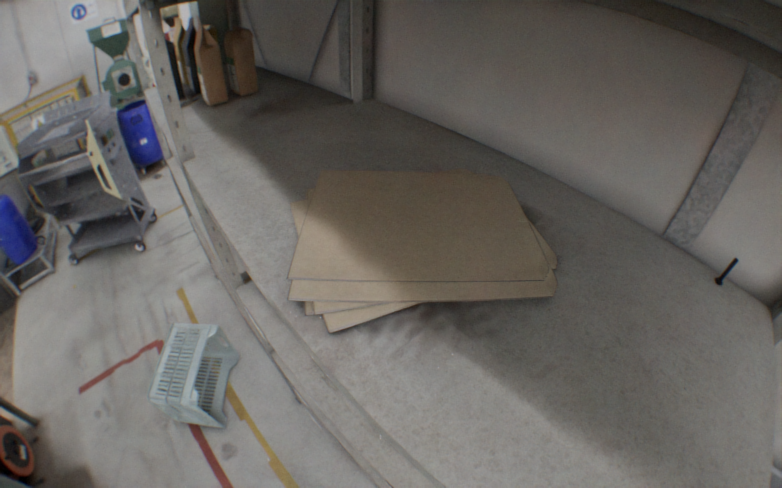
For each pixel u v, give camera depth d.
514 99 0.545
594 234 0.429
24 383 0.978
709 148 0.343
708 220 0.381
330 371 0.262
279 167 0.510
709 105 0.319
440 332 0.300
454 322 0.310
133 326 1.460
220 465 1.036
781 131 0.253
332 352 0.276
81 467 0.815
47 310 1.377
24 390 0.950
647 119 0.396
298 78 1.037
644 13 0.310
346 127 0.642
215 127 0.696
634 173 0.447
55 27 1.670
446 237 0.380
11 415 0.811
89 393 1.097
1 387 0.885
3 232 1.201
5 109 1.582
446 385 0.259
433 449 0.217
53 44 1.737
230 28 1.189
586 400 0.247
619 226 0.449
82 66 2.101
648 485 0.181
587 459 0.206
